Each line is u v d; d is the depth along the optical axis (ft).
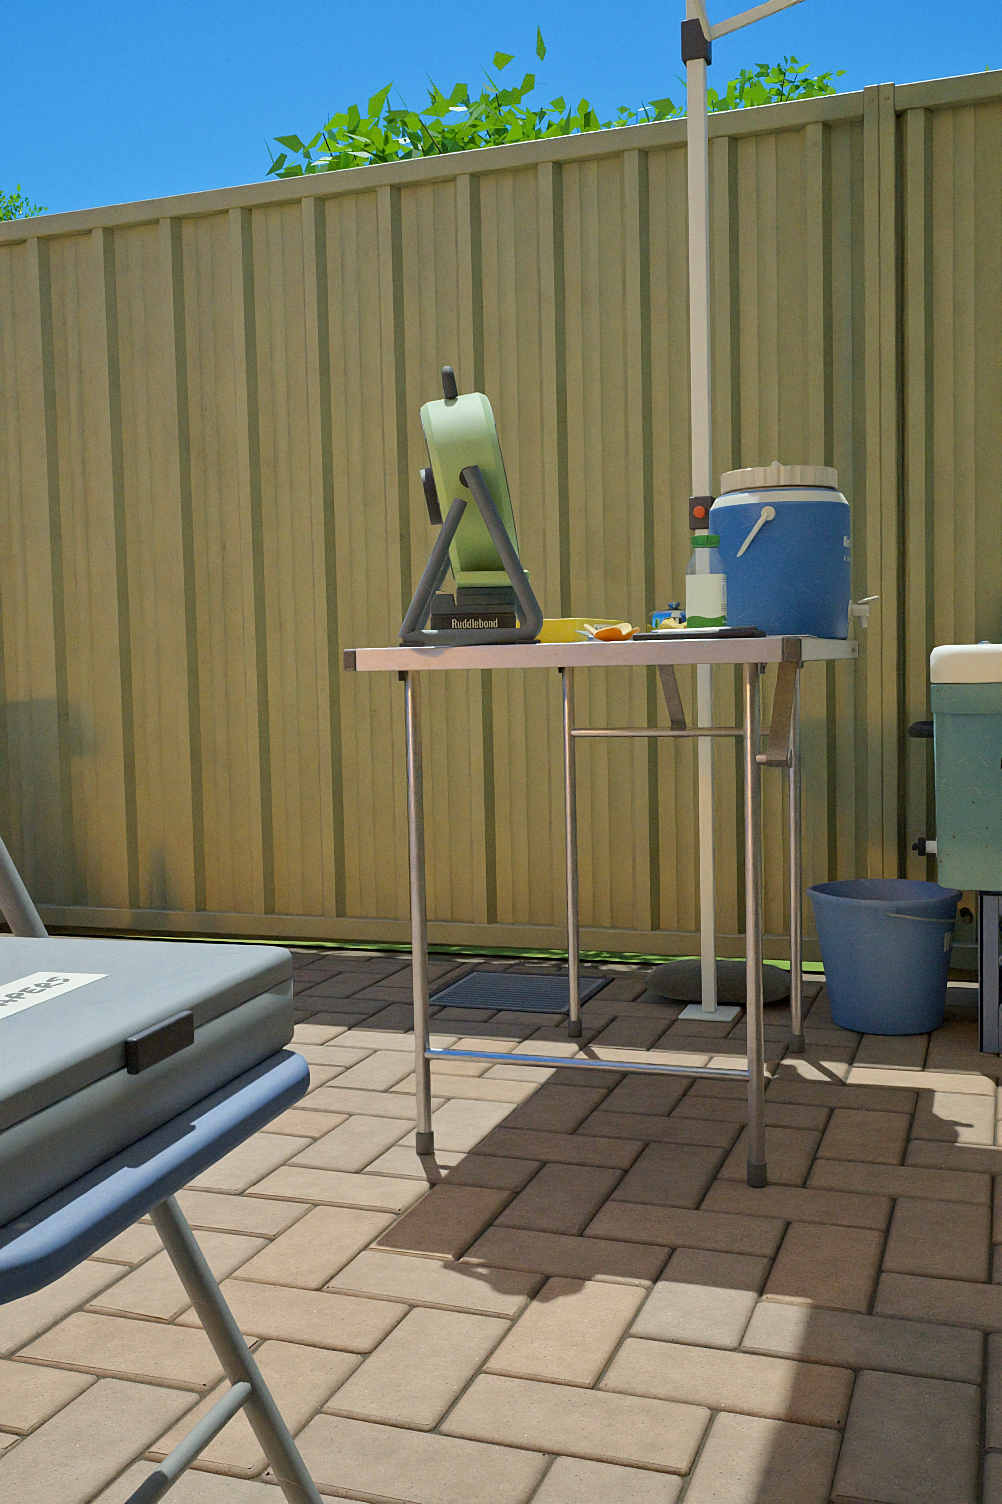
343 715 11.134
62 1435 4.224
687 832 10.276
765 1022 8.794
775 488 7.454
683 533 10.133
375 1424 4.244
